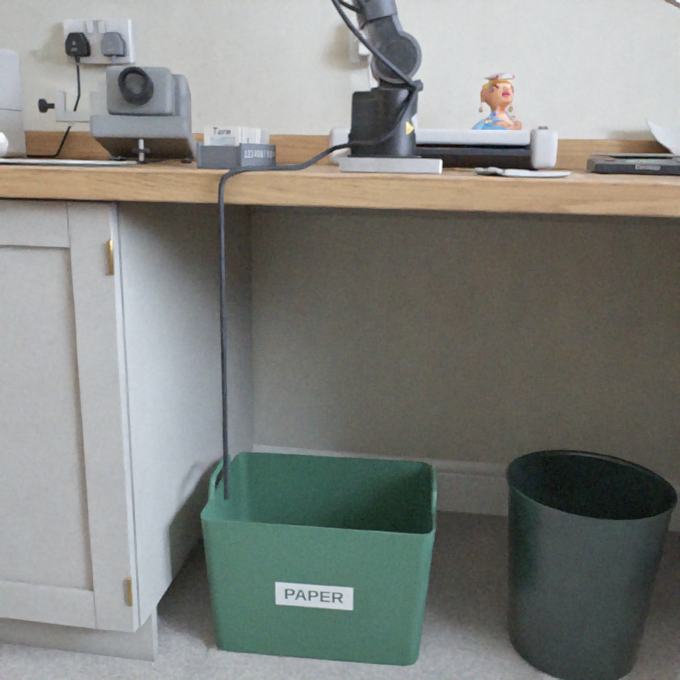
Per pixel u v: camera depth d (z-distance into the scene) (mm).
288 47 1491
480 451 1633
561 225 1492
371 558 1101
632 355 1532
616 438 1579
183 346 1207
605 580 1065
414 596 1114
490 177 822
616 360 1539
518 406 1595
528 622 1149
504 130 1158
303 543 1106
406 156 940
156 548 1138
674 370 1526
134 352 1016
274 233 1587
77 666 1143
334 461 1354
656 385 1539
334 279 1591
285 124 1528
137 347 1025
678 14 1370
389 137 927
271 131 1536
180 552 1248
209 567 1141
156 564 1142
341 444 1680
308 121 1520
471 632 1243
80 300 962
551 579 1095
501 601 1331
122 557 1047
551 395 1578
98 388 989
